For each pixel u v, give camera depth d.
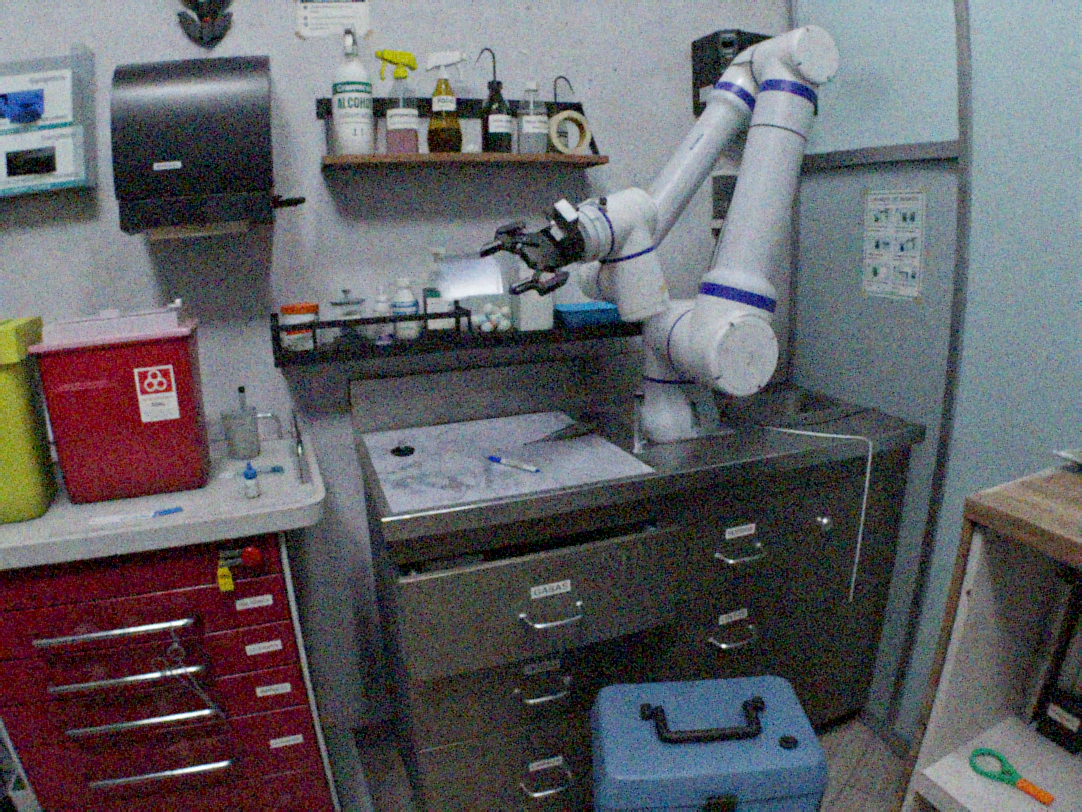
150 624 0.961
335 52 1.383
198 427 1.118
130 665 0.988
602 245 1.151
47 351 0.968
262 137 1.168
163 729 1.033
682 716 1.154
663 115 1.689
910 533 1.614
